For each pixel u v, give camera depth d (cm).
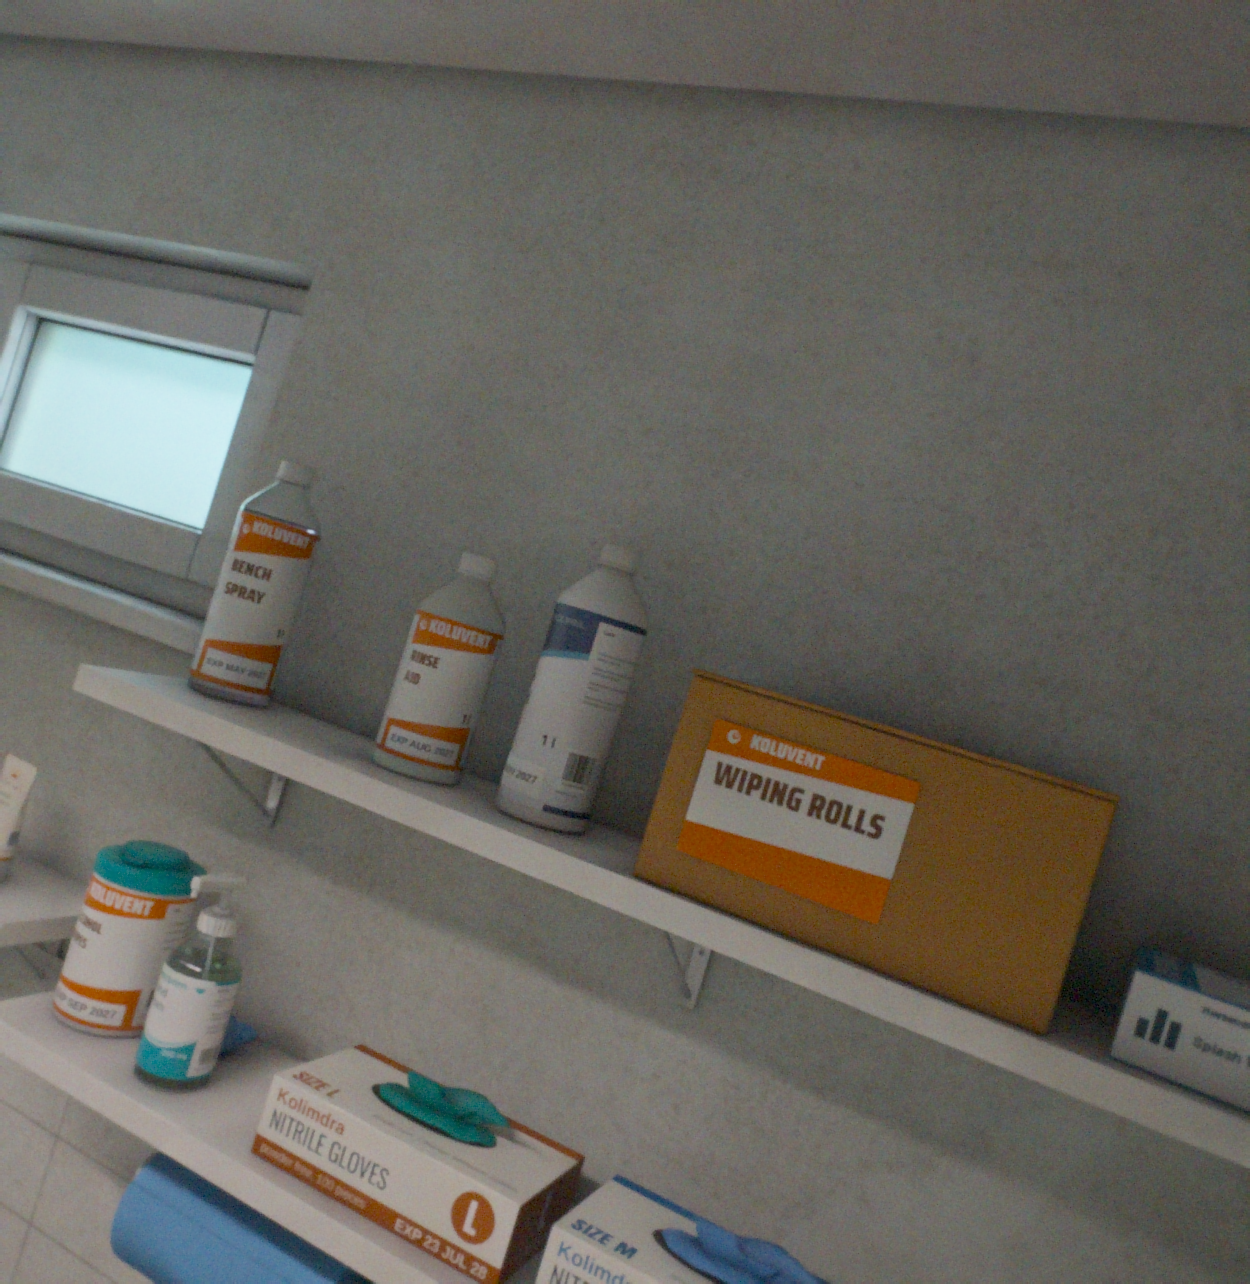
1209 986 71.9
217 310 136.1
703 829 80.0
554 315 112.1
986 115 98.0
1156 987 69.7
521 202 115.1
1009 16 85.6
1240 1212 81.5
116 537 137.9
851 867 75.9
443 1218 85.6
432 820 87.4
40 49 145.9
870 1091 92.1
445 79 120.6
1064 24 84.6
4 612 136.1
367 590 116.6
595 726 91.2
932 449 96.4
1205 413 88.6
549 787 90.5
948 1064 90.1
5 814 117.9
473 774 109.3
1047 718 90.3
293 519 121.3
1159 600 88.3
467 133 118.7
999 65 91.9
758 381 103.1
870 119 102.0
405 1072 100.7
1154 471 89.5
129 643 128.0
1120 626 89.1
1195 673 86.7
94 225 138.2
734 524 102.3
